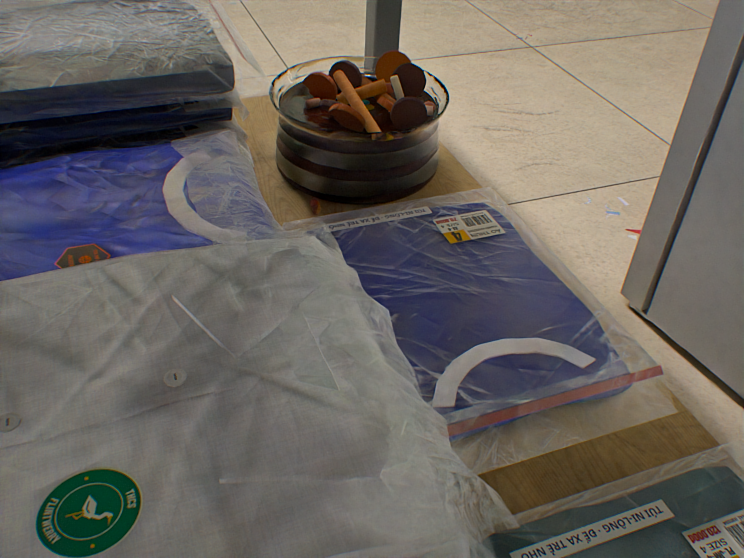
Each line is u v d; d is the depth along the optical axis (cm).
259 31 173.0
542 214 115.5
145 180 60.6
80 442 31.5
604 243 109.9
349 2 192.5
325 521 29.2
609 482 54.2
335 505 29.8
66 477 30.2
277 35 171.5
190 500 29.6
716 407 84.6
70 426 32.2
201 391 33.8
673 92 155.4
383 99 80.1
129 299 39.1
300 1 191.4
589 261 106.1
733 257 79.8
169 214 57.3
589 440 57.3
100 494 29.5
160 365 35.1
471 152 130.5
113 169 62.2
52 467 30.5
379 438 32.2
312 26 177.2
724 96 76.5
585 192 121.4
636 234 112.2
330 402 33.4
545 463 55.3
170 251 43.3
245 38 169.1
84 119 67.1
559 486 53.7
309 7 188.0
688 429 58.6
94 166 62.5
